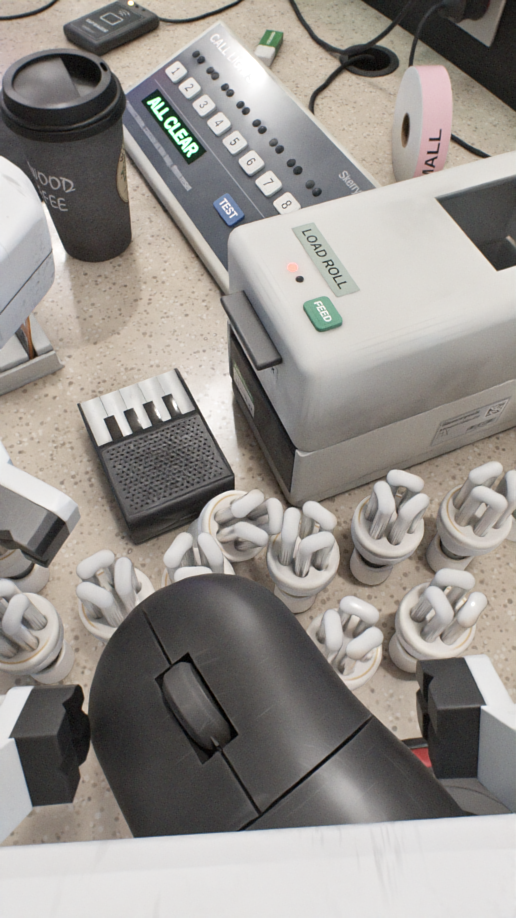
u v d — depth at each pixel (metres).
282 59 0.801
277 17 0.852
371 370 0.361
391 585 0.459
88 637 0.437
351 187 0.568
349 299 0.370
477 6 0.714
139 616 0.155
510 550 0.475
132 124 0.685
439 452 0.502
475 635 0.442
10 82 0.495
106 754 0.141
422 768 0.131
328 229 0.399
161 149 0.659
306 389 0.361
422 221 0.404
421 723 0.140
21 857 0.091
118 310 0.587
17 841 0.377
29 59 0.511
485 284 0.378
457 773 0.129
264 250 0.389
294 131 0.610
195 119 0.657
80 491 0.493
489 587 0.460
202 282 0.606
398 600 0.454
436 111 0.588
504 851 0.086
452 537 0.404
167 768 0.130
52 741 0.126
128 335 0.572
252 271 0.385
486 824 0.090
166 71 0.690
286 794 0.124
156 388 0.492
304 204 0.579
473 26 0.748
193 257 0.623
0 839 0.125
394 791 0.122
